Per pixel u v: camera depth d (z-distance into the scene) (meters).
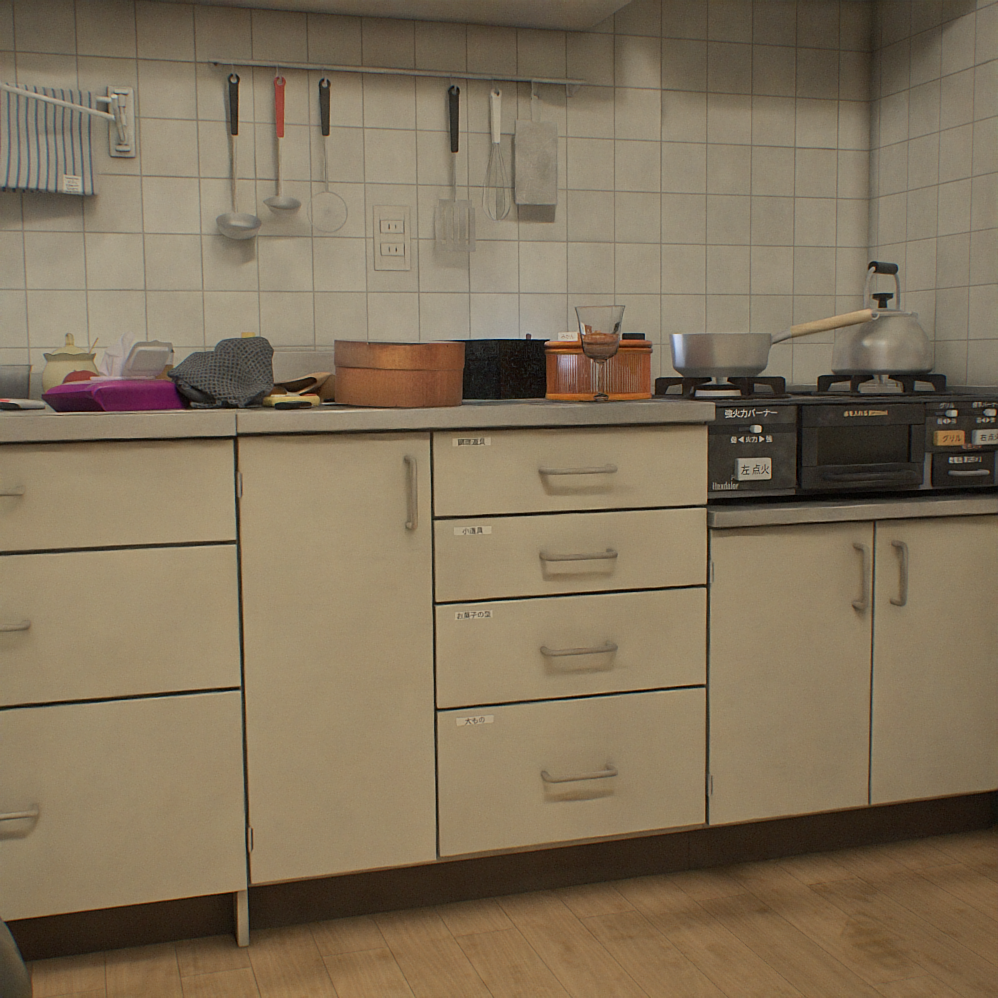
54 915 2.064
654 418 2.194
